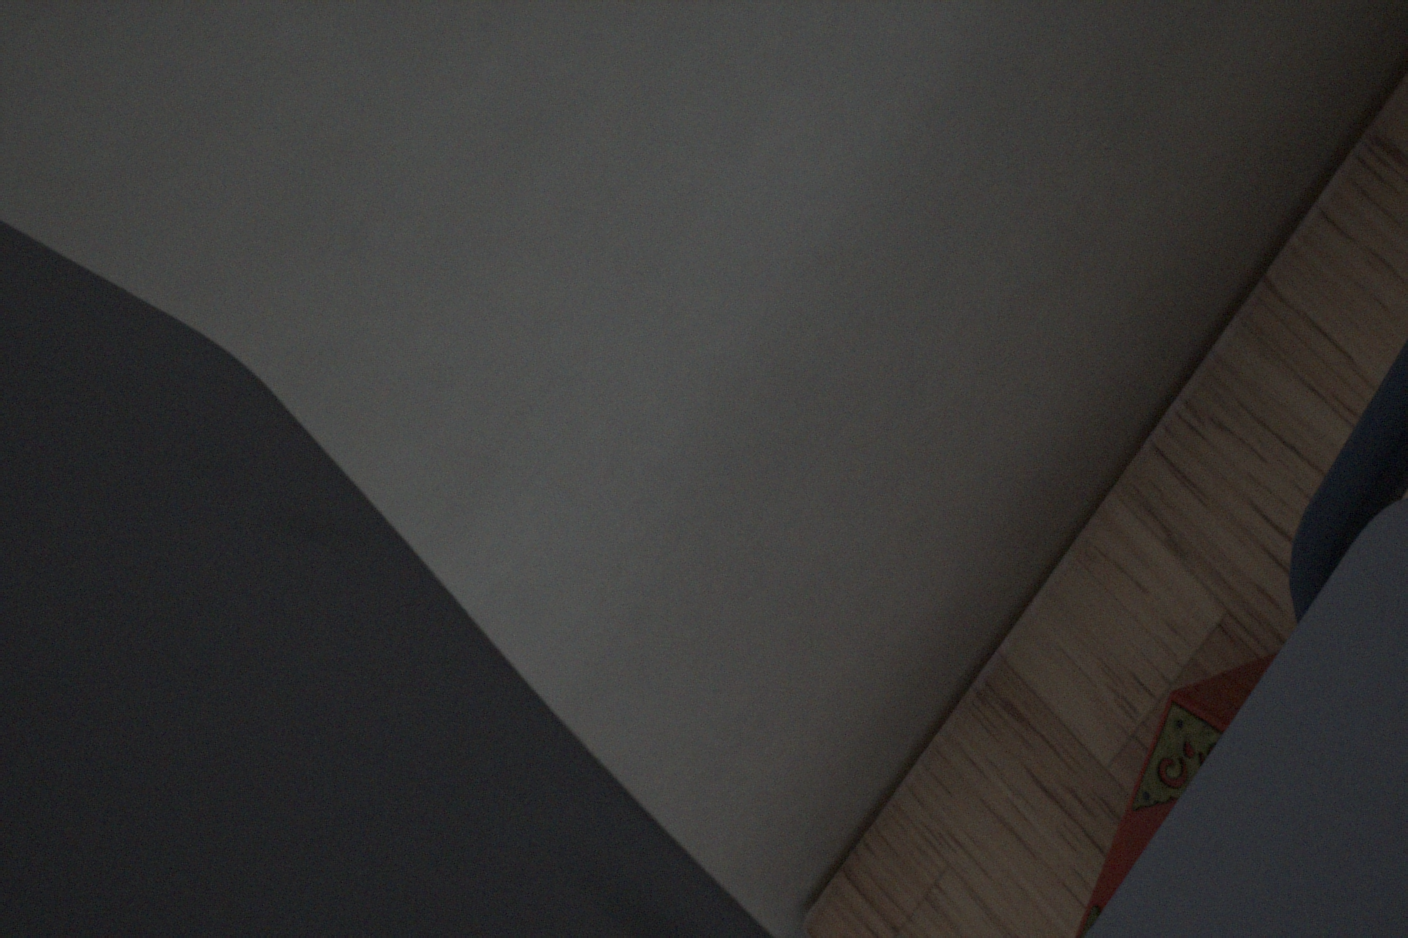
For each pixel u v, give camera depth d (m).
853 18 0.327
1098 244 0.420
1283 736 0.125
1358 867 0.116
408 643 0.055
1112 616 0.496
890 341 0.397
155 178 0.264
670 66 0.309
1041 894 0.515
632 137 0.314
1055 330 0.433
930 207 0.375
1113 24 0.371
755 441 0.392
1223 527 0.478
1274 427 0.468
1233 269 0.464
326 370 0.308
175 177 0.266
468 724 0.053
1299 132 0.440
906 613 0.480
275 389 0.304
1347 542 0.332
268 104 0.268
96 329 0.067
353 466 0.326
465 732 0.053
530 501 0.361
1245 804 0.126
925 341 0.405
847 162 0.351
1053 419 0.460
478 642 0.057
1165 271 0.445
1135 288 0.442
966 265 0.395
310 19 0.263
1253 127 0.427
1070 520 0.500
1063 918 0.512
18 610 0.051
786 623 0.448
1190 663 0.486
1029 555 0.499
